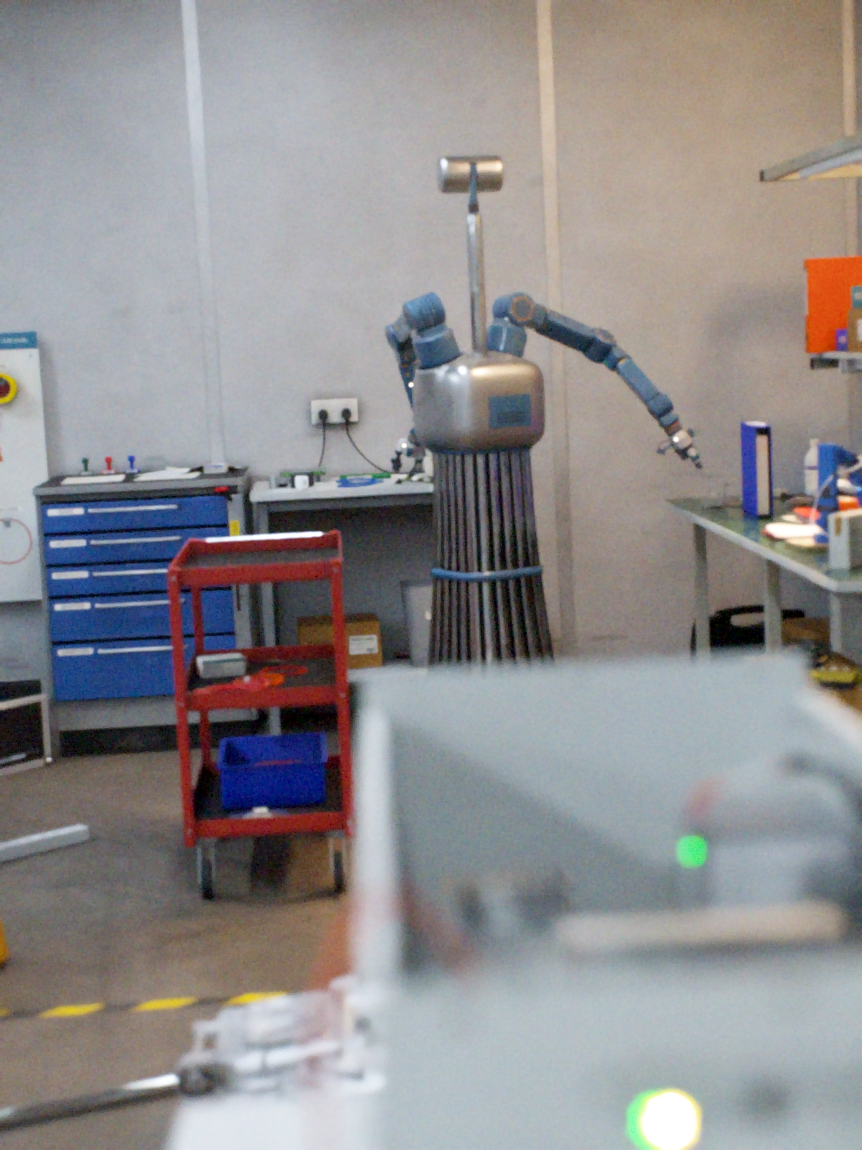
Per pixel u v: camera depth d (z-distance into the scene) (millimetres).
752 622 7648
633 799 1673
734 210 7459
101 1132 3632
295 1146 1632
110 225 7350
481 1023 858
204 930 4845
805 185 7462
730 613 7273
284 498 6880
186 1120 1698
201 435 7457
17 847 5628
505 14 7333
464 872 1676
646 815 1675
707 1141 867
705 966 974
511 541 6386
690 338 7507
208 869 5079
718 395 7538
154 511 6865
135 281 7378
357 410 7442
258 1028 3401
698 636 6987
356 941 4696
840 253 7498
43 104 7287
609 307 7478
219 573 5004
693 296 7489
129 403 7430
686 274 7478
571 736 1665
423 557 7554
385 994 855
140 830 5881
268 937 4762
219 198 7358
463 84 7355
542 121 7382
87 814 6118
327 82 7329
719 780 1674
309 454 7486
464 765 1665
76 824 5996
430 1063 859
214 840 5094
